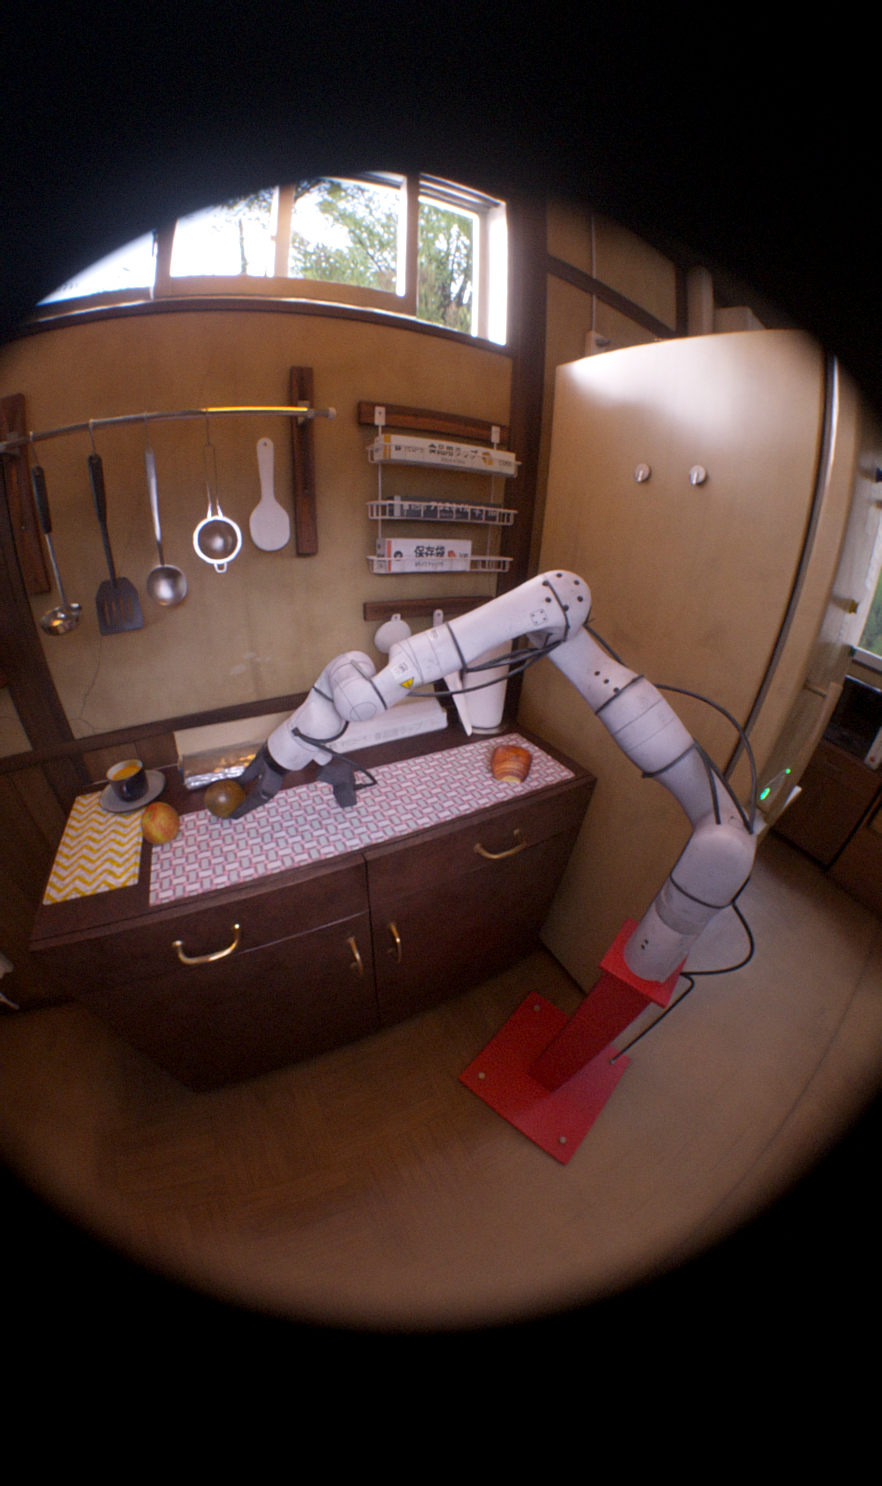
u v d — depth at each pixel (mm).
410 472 788
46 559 556
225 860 630
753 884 1558
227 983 654
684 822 770
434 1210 674
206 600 743
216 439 597
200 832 684
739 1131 719
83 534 570
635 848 909
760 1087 814
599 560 819
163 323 435
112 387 461
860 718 1392
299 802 770
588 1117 849
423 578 934
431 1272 534
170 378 500
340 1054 1042
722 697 643
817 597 443
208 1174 698
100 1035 972
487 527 935
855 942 1175
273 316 507
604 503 758
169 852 636
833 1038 864
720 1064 917
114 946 502
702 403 487
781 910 1407
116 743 781
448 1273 530
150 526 624
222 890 577
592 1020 705
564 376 712
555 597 497
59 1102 750
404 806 769
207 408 509
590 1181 703
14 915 824
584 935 1135
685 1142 739
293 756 595
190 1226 566
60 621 582
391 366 646
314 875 618
